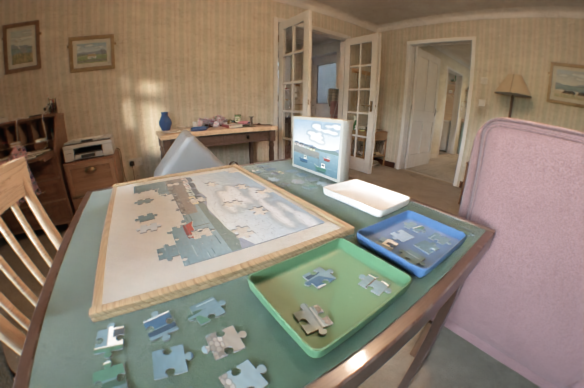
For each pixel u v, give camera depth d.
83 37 1.646
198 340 0.245
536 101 1.997
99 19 1.678
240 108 2.808
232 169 0.906
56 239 0.452
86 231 0.456
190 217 0.517
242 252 0.403
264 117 3.020
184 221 0.499
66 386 0.161
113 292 0.290
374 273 0.358
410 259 0.383
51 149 1.583
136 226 0.474
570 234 0.389
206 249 0.404
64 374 0.172
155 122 2.329
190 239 0.432
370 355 0.228
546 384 0.470
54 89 1.664
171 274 0.339
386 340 0.244
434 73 3.725
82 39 1.648
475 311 0.684
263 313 0.290
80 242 0.413
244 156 3.040
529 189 0.458
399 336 0.249
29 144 1.535
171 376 0.199
